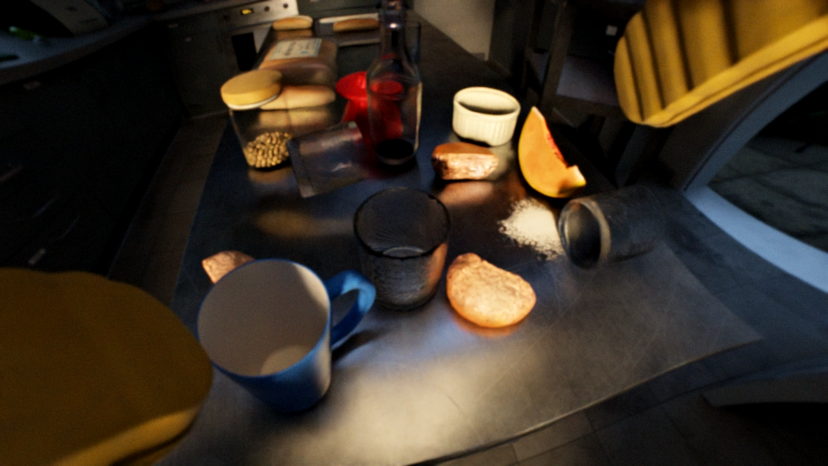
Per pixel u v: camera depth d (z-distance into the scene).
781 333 1.116
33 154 1.045
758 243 1.448
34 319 0.086
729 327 0.277
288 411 0.232
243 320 0.236
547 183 0.404
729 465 0.838
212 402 0.245
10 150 0.984
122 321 0.108
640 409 0.941
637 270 0.335
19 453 0.060
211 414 0.238
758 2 0.130
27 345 0.078
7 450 0.060
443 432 0.233
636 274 0.331
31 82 1.085
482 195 0.432
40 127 1.084
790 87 1.322
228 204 0.430
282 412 0.244
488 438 0.227
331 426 0.237
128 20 1.815
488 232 0.386
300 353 0.279
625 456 0.849
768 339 1.098
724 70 0.141
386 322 0.307
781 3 0.123
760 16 0.128
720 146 1.524
